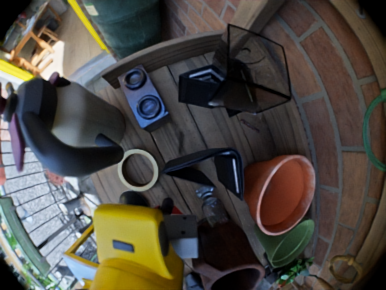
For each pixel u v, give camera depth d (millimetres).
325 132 183
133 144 277
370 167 83
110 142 168
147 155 257
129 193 259
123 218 83
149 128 231
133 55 200
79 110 118
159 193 287
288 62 193
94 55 1007
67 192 1012
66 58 932
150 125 215
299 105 227
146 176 283
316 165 235
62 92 95
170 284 69
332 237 183
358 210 106
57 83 85
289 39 154
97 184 266
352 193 129
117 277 55
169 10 492
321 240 231
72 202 839
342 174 159
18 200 764
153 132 282
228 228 226
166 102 284
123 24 384
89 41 975
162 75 281
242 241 195
